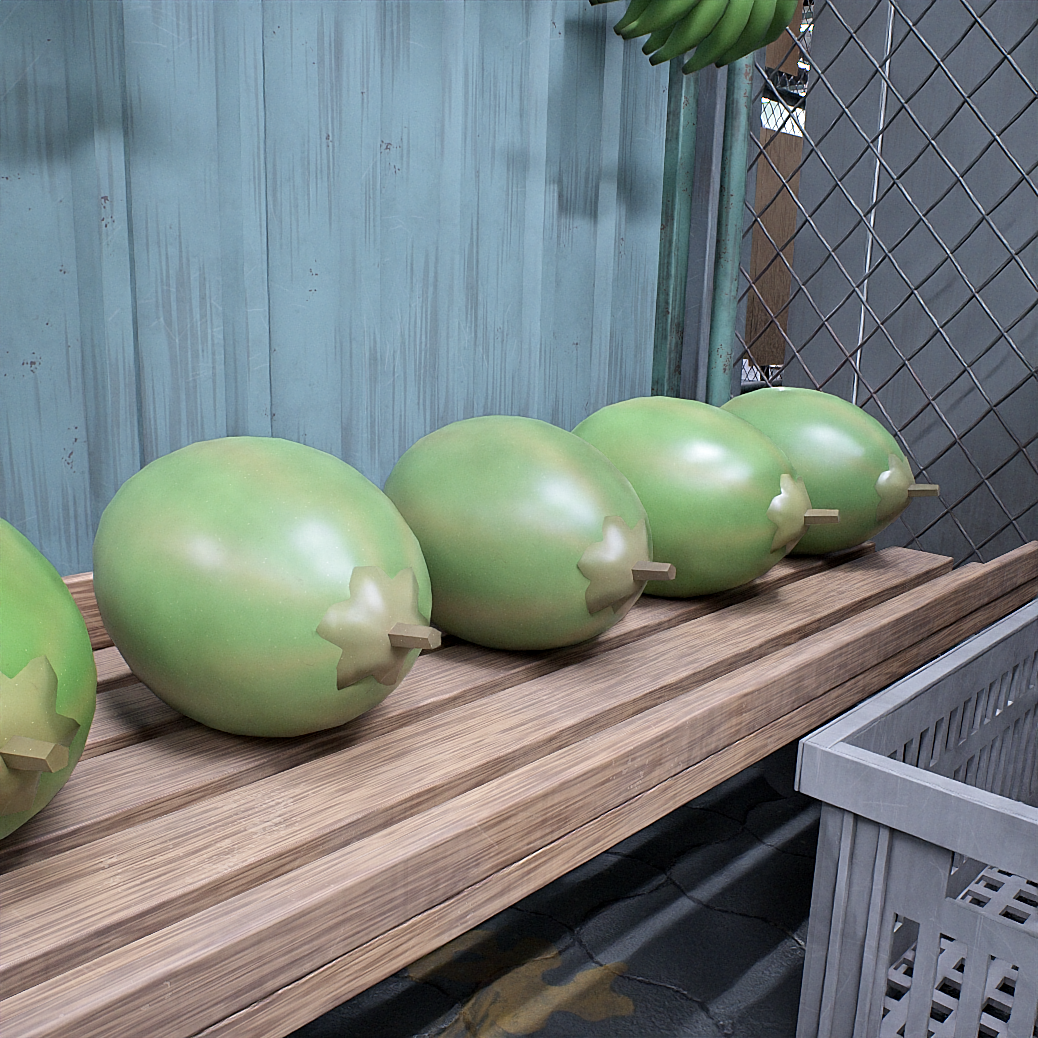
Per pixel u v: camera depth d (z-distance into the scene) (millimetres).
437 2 855
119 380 703
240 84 727
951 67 1105
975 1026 520
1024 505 1119
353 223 824
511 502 598
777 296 4103
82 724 393
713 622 746
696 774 524
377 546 482
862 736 577
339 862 425
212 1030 329
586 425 789
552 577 591
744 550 732
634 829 491
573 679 631
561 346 1044
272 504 479
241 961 331
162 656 482
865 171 1187
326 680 469
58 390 688
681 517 727
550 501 595
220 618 463
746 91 1038
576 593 594
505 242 961
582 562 587
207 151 733
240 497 482
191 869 417
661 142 1101
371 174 822
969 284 1033
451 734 549
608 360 1080
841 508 859
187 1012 319
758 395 919
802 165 1142
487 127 920
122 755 514
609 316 1070
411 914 386
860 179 1193
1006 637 738
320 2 777
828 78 1201
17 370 666
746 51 927
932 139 1038
